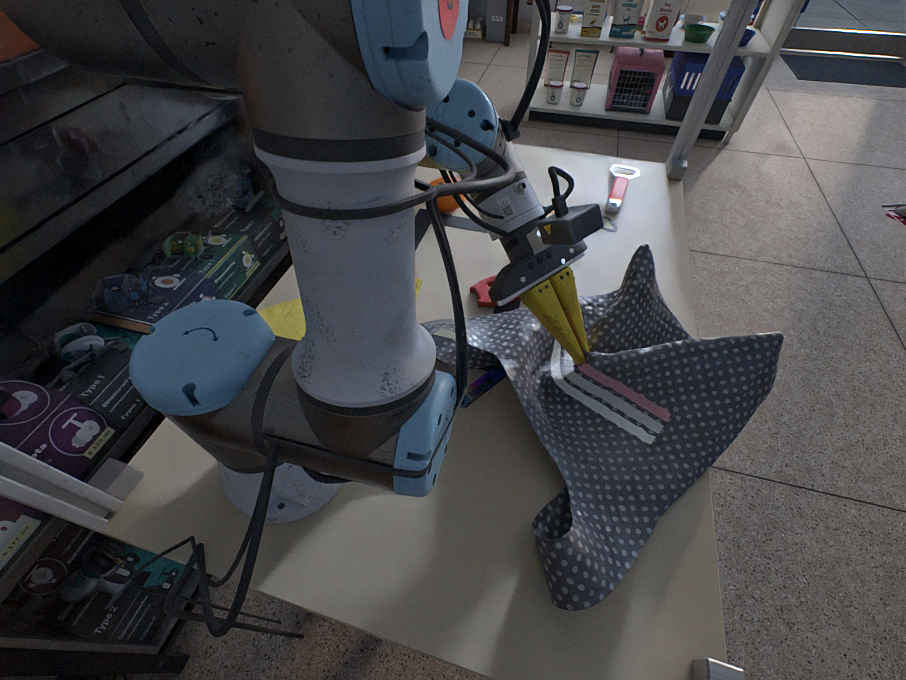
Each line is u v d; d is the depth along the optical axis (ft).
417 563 1.236
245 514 1.327
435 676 2.873
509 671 1.076
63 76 1.554
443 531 1.293
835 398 4.268
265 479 0.862
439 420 0.862
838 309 5.062
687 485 1.330
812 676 2.865
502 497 1.358
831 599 3.152
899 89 9.360
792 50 11.013
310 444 0.865
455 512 1.329
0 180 1.446
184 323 0.949
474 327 1.688
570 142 7.816
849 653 2.945
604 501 1.310
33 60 1.448
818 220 6.221
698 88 2.337
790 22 6.277
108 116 1.741
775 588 3.199
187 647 2.980
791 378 4.426
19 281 2.481
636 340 1.627
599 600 1.083
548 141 7.845
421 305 1.912
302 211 0.567
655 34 6.907
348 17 0.413
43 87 1.503
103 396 2.076
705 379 1.429
